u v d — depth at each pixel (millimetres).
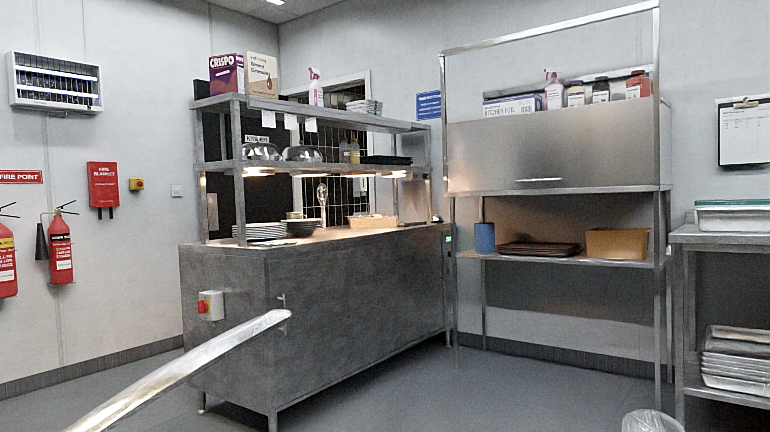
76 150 3166
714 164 2561
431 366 3140
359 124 3123
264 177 4236
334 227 3344
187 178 3784
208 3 3924
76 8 3166
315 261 2378
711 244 2057
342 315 2534
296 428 2371
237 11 4129
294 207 4590
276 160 2454
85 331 3212
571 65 2961
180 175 3738
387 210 3873
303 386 2317
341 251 2527
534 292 3192
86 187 3214
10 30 2887
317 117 2608
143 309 3515
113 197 3299
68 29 3129
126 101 3417
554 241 3092
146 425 2465
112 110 3343
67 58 3125
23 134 2938
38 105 2920
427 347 3525
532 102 2865
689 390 2141
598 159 2466
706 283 2617
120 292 3387
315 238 2543
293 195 4585
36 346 2994
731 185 2524
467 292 3489
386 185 3863
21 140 2930
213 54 3961
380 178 3895
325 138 4998
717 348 2347
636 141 2357
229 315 2303
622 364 2893
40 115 3008
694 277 2579
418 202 3692
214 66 2361
